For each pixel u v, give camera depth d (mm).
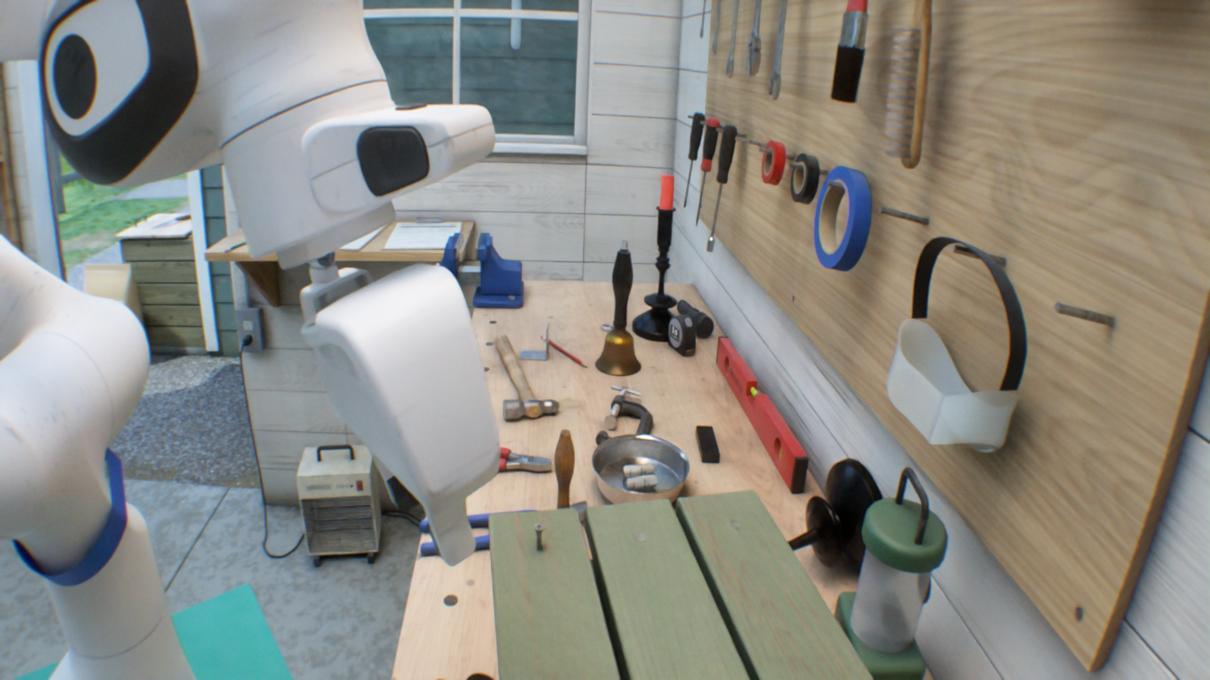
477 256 1579
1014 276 534
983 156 576
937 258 660
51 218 2014
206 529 2165
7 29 300
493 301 1606
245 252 1726
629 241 2236
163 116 245
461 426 248
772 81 1043
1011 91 529
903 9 710
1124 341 404
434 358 243
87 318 470
